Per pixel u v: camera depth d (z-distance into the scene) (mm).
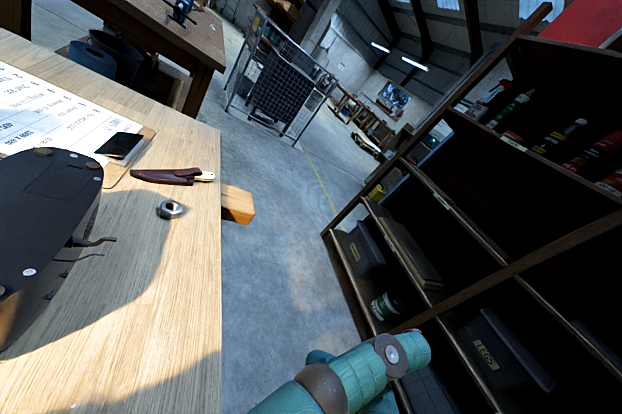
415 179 1796
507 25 5955
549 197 1197
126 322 258
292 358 1086
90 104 448
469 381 1254
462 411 1202
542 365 1025
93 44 1249
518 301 1184
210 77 1096
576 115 1208
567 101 1249
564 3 4645
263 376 958
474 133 1416
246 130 2602
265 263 1398
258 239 1505
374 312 1484
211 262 373
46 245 192
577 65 1079
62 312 236
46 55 477
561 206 1157
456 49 8183
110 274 280
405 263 1363
